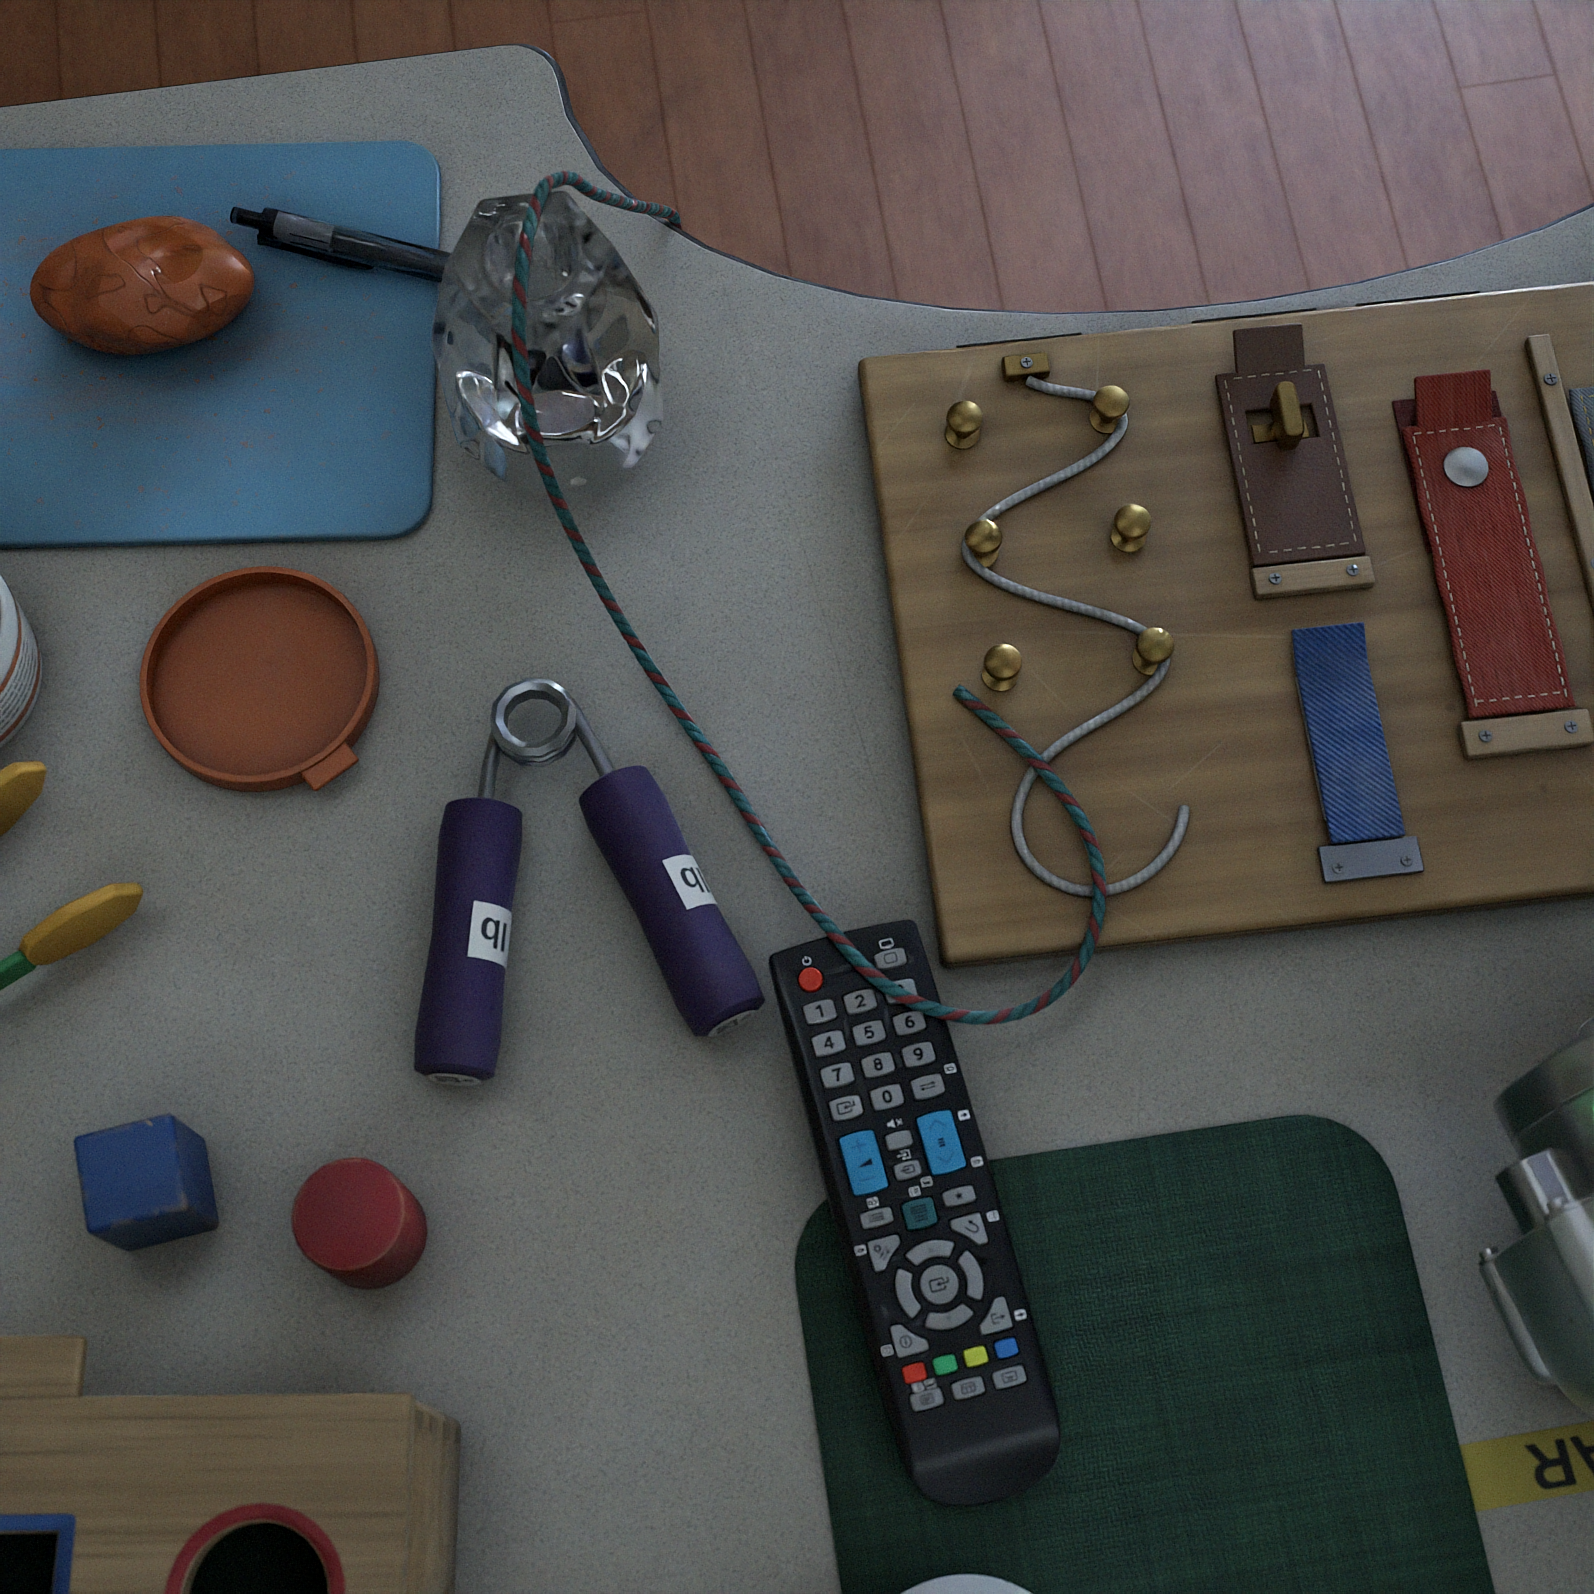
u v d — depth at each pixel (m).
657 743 0.742
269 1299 0.683
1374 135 1.705
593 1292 0.683
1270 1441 0.666
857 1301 0.662
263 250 0.800
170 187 0.809
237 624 0.755
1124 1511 0.659
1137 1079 0.704
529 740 0.743
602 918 0.722
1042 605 0.743
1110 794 0.721
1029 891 0.710
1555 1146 0.601
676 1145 0.698
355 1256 0.647
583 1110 0.702
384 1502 0.574
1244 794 0.720
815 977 0.692
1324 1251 0.684
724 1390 0.673
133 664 0.753
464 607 0.759
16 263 0.799
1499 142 1.703
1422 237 1.675
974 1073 0.705
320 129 0.823
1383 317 0.778
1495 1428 0.668
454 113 0.825
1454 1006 0.711
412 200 0.807
